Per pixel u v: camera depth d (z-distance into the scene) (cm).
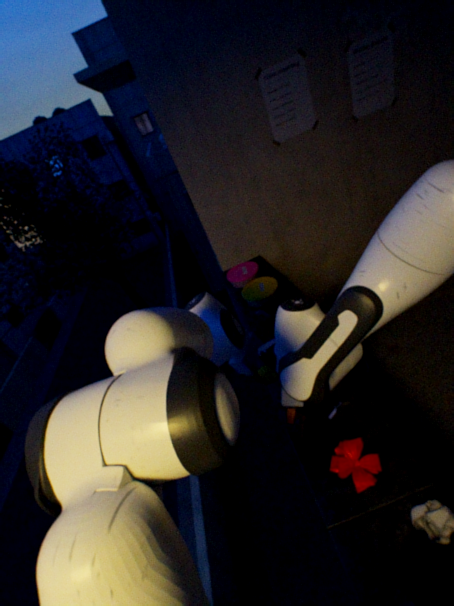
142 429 25.7
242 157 145.3
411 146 159.1
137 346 33.9
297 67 131.1
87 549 20.3
